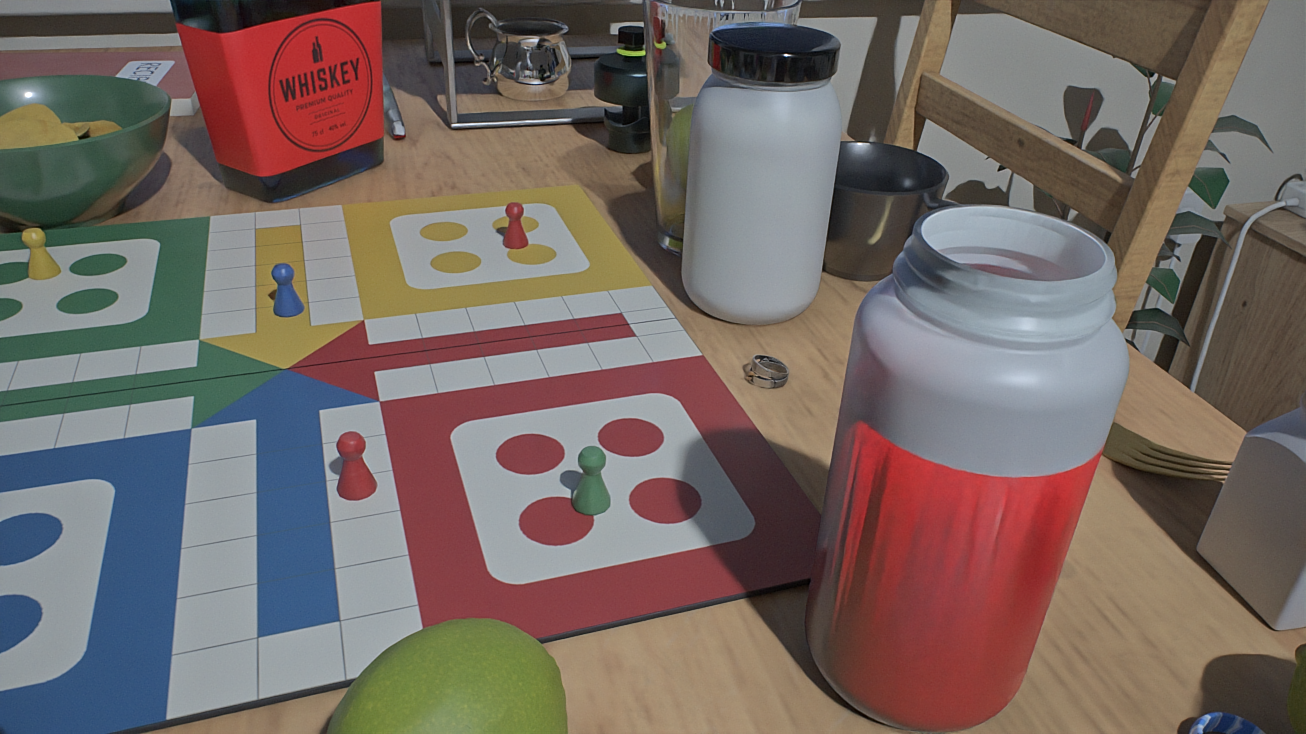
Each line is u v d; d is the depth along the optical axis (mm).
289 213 631
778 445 442
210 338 496
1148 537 399
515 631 273
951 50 1278
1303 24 1408
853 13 1216
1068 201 867
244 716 309
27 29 987
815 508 401
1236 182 1527
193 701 309
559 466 418
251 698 311
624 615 347
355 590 352
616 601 353
